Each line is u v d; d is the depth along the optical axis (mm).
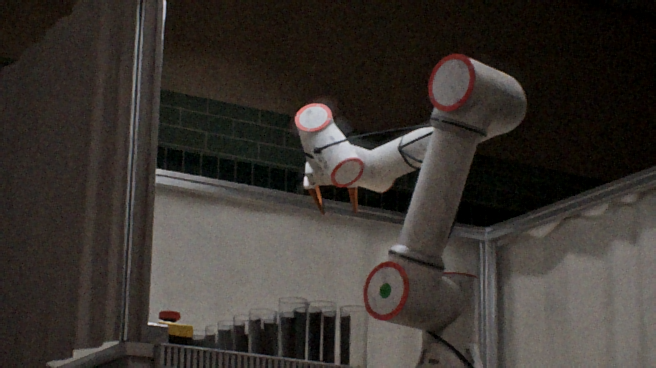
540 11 6251
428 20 5951
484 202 5883
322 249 4575
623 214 4357
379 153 3417
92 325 2851
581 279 4470
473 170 5892
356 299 4589
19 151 3372
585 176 6167
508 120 3160
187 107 5336
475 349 3174
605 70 6356
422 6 5952
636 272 4278
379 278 3115
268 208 4510
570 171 6134
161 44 2930
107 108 2961
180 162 5264
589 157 6201
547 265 4637
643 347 4186
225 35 5479
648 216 4254
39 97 3357
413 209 3112
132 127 2891
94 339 2840
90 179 2940
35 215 3215
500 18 6135
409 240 3102
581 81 6274
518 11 6191
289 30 5620
